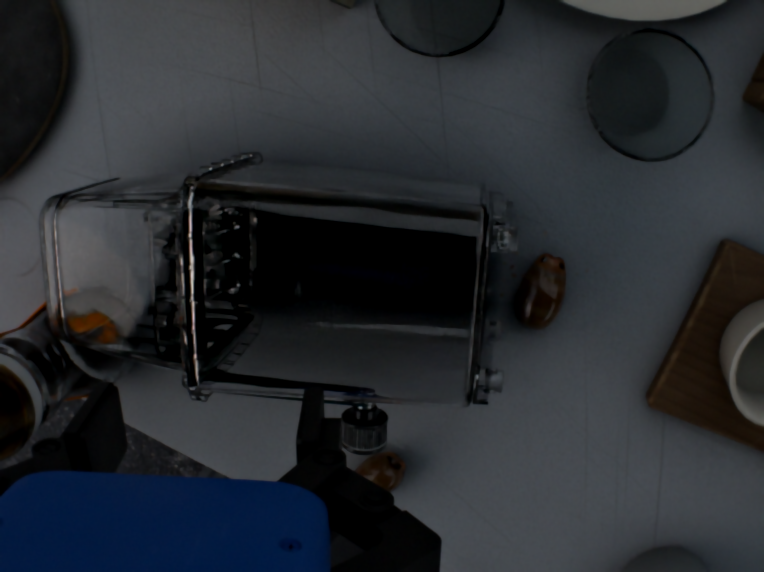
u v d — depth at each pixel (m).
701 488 0.420
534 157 0.384
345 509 0.209
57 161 0.441
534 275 0.385
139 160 0.430
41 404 0.361
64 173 0.443
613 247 0.389
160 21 0.401
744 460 0.409
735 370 0.342
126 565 0.152
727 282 0.368
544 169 0.385
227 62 0.401
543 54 0.367
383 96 0.390
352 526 0.214
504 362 0.421
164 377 0.472
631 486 0.429
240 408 0.467
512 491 0.446
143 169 0.431
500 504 0.450
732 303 0.371
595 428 0.422
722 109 0.355
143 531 0.166
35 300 0.477
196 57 0.404
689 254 0.382
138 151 0.428
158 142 0.424
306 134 0.405
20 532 0.162
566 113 0.374
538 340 0.413
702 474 0.417
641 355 0.404
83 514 0.171
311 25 0.386
